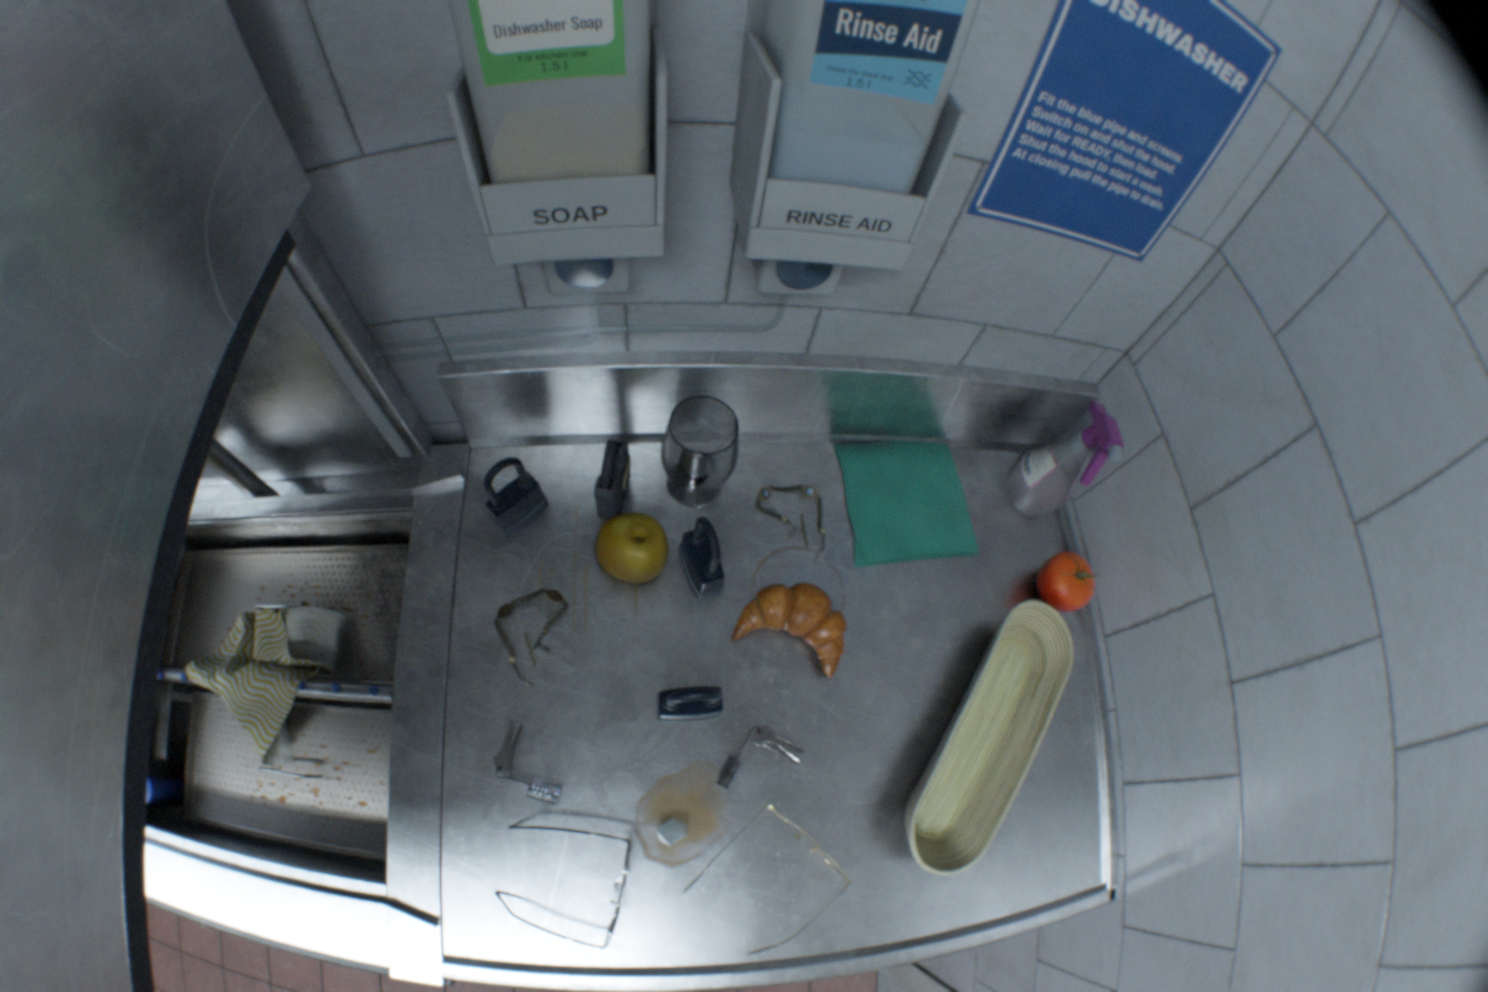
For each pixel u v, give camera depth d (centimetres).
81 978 11.5
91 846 14.8
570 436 72.9
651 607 65.7
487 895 54.3
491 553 68.5
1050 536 67.7
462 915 53.4
